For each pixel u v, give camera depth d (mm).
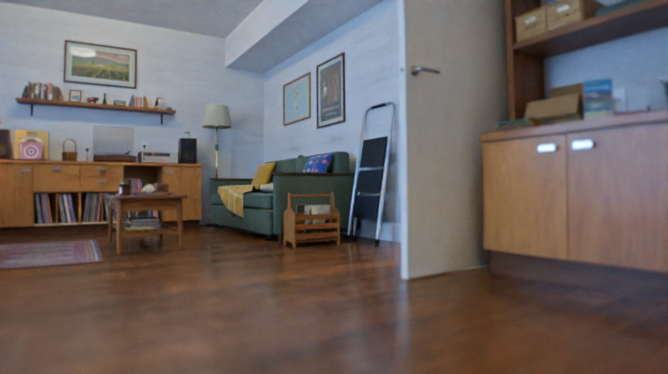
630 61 2040
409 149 2051
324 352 1132
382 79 3743
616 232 1614
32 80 4508
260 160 5999
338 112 4343
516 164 2001
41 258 2681
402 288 1871
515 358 1064
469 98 2301
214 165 5637
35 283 1955
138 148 5118
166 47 5311
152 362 1057
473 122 2315
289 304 1622
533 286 1857
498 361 1049
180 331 1301
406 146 2040
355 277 2121
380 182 3542
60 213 4623
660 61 1924
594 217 1688
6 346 1134
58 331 1277
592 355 1062
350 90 4172
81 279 2063
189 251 3068
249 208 4027
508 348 1135
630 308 1467
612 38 2077
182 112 5415
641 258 1536
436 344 1180
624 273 1635
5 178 3995
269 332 1297
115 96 4981
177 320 1414
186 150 5107
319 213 3346
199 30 5412
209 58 5616
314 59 4788
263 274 2213
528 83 2351
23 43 4458
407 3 2062
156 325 1358
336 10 3927
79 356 1083
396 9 3576
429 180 2121
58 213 4459
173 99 5355
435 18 2168
